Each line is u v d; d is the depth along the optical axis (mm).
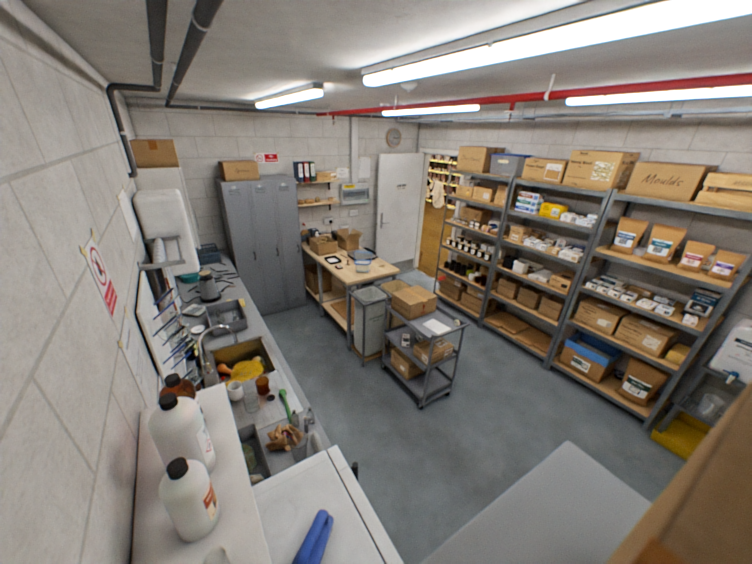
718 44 979
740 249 2309
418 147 4978
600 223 2652
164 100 3175
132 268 1271
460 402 2968
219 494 661
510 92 2172
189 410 627
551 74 1510
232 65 1461
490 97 1789
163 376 1222
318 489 884
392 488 2237
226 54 1249
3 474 321
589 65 1303
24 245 479
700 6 554
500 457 2469
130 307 1063
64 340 529
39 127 664
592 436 2659
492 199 3679
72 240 685
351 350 3642
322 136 4150
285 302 4368
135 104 3074
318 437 1593
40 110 696
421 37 973
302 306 4534
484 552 267
